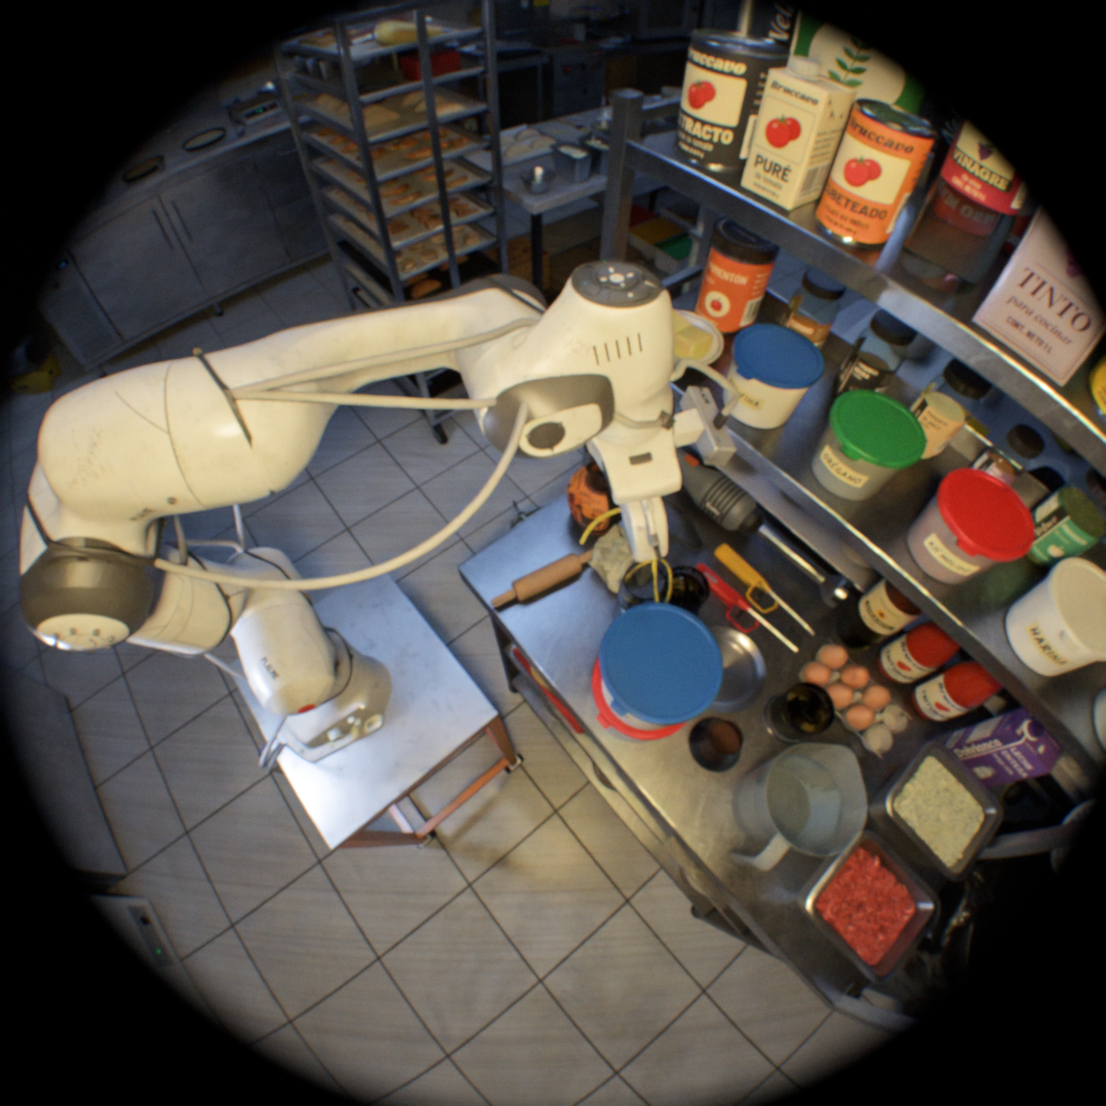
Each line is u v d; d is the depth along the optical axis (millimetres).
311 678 621
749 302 725
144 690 1730
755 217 472
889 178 375
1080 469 1199
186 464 314
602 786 1484
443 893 1469
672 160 505
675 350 730
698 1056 1254
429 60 1183
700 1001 1333
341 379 414
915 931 630
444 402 369
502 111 3487
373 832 1035
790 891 742
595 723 869
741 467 1150
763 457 654
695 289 831
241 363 331
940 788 750
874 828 787
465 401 376
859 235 423
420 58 1165
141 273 2304
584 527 1056
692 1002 1334
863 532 599
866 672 854
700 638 692
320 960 1355
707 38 425
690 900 1337
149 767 1598
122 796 1541
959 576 548
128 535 353
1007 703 886
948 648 774
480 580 998
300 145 1595
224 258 2556
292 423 349
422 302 436
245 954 1342
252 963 1331
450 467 2273
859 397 592
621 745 852
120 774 1577
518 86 3217
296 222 2684
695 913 1418
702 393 539
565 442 419
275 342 360
